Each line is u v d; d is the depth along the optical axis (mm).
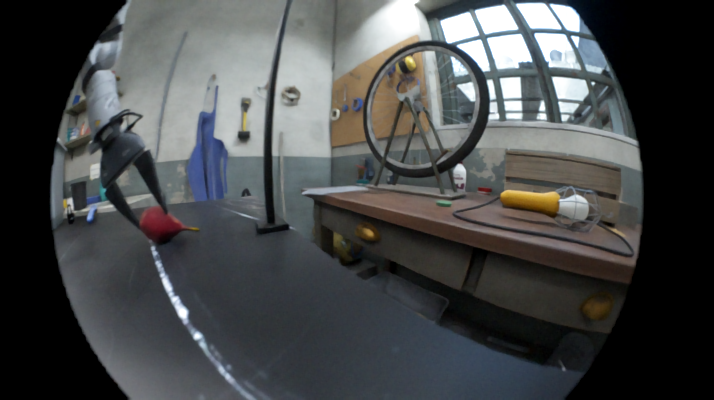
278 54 266
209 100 987
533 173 283
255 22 979
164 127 796
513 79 2972
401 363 73
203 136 1020
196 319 85
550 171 240
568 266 89
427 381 56
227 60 973
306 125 1541
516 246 162
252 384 51
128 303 54
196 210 440
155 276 111
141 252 142
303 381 61
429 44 482
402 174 705
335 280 169
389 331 101
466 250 264
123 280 73
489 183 647
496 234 189
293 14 1159
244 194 1236
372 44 1095
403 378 61
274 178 1442
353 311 125
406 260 381
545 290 131
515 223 222
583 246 81
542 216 246
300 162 1565
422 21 753
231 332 86
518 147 507
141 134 664
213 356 60
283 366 69
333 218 635
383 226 436
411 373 64
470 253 258
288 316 114
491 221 246
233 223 342
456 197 506
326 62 1528
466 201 456
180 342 57
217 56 905
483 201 457
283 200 1373
